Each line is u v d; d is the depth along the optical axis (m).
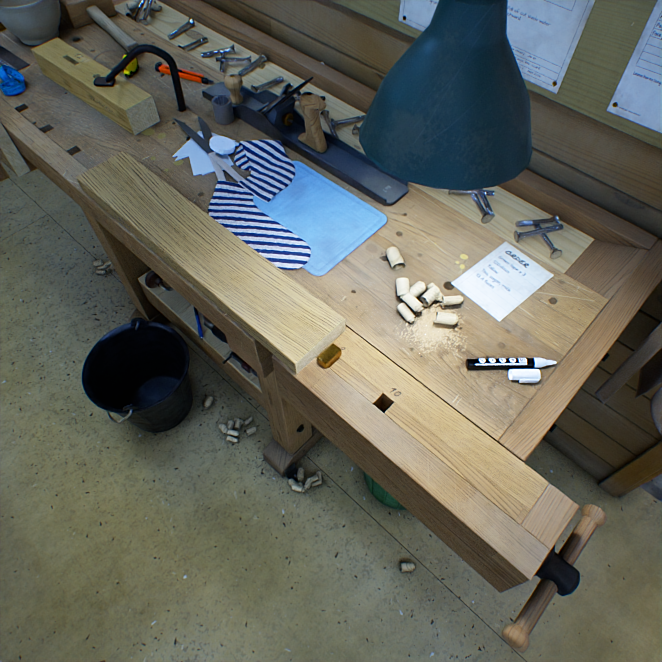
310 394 0.778
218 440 1.646
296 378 0.778
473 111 0.392
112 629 1.358
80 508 1.530
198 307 0.923
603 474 1.534
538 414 0.744
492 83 0.389
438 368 0.786
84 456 1.618
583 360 0.793
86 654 1.327
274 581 1.420
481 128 0.397
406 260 0.906
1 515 1.519
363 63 1.199
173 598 1.398
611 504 1.533
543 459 1.609
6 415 1.695
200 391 1.742
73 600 1.396
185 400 1.604
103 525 1.503
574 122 0.933
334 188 1.005
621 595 1.399
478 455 0.710
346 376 0.779
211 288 0.830
